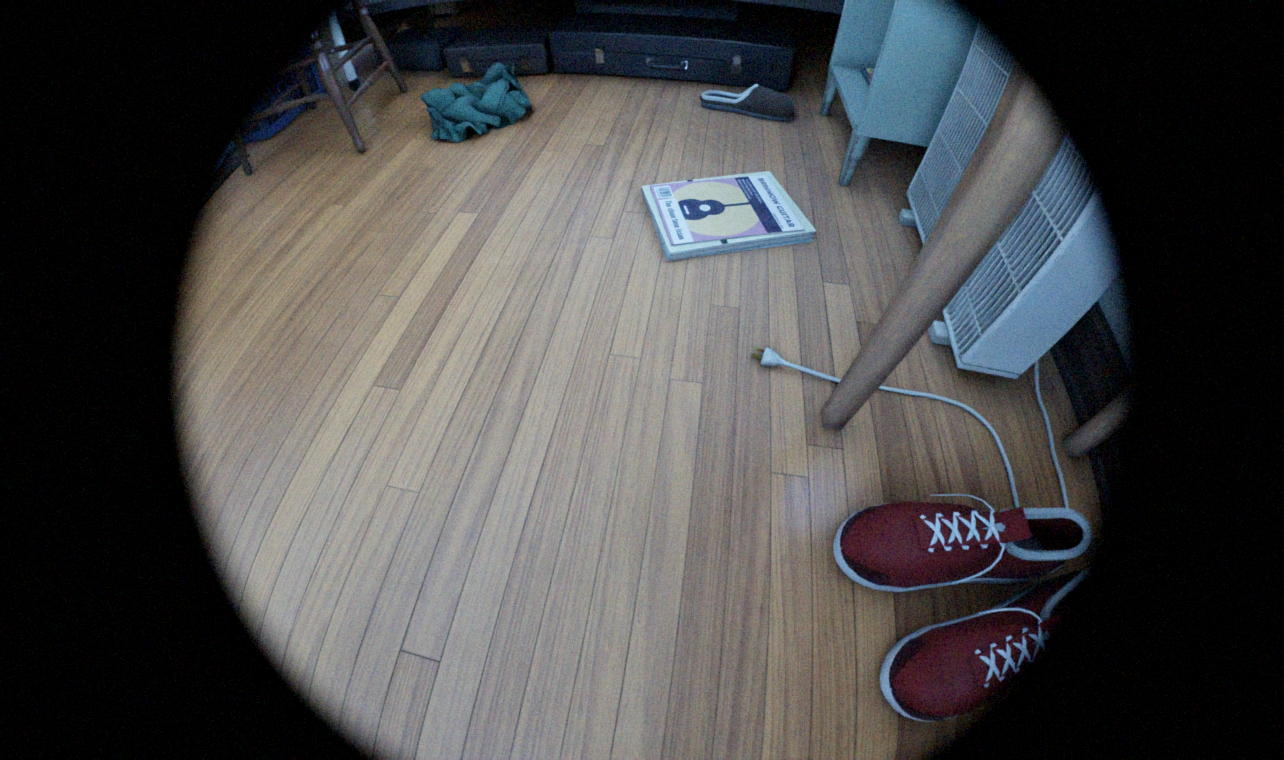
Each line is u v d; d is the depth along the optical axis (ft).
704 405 2.018
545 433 1.925
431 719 1.277
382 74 4.718
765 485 1.794
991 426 1.935
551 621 1.487
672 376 2.113
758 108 3.727
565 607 1.516
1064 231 1.392
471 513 1.710
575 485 1.787
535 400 2.025
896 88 2.469
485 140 3.518
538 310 2.361
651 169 3.219
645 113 3.805
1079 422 1.951
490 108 3.501
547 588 1.553
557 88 4.176
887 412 2.003
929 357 2.199
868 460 1.860
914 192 2.861
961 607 1.492
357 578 1.539
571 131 3.590
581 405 2.012
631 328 2.291
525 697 1.339
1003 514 1.336
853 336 2.275
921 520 1.444
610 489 1.779
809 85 4.348
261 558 1.547
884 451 1.885
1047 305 1.613
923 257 1.185
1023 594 1.412
